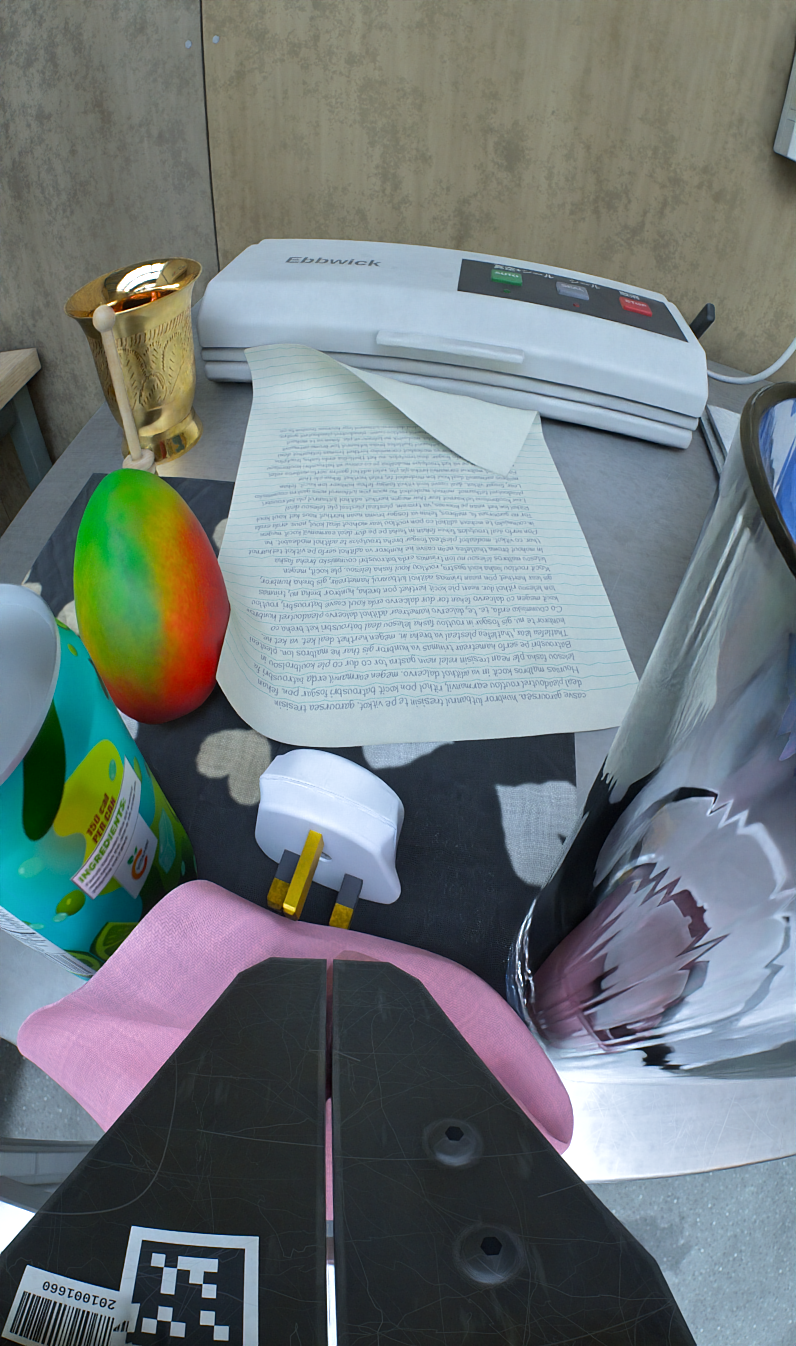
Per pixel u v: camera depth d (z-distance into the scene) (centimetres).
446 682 25.1
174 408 31.9
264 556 28.6
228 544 28.9
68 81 36.0
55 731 10.3
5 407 57.3
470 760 23.1
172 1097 5.7
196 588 19.7
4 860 9.4
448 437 35.0
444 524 31.2
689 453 38.8
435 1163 5.3
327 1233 52.1
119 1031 15.6
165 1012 13.0
